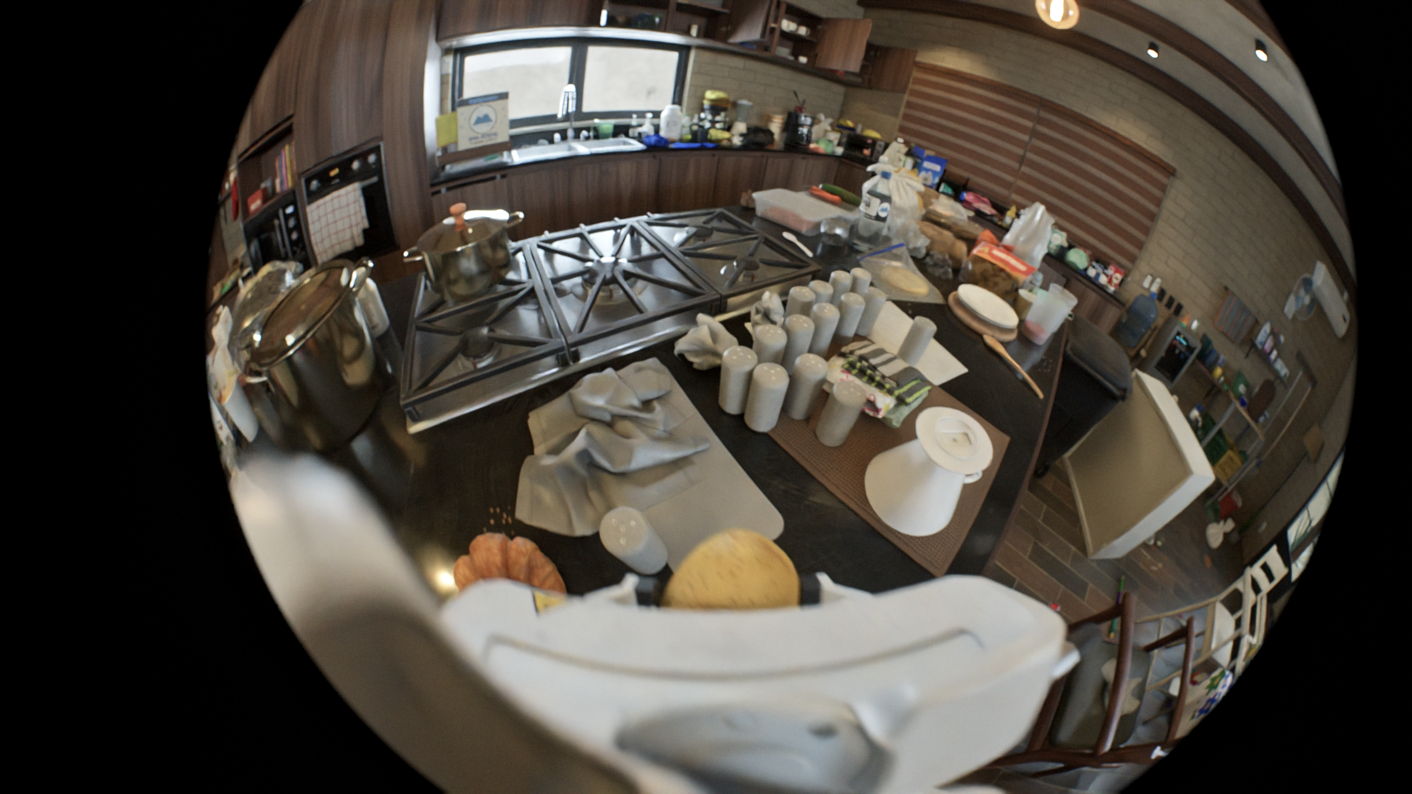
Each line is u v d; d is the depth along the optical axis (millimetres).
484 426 360
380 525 178
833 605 102
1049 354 836
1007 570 1109
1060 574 1058
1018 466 490
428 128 994
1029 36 1931
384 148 787
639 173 2033
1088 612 848
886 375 544
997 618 70
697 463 411
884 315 804
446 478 279
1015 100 2292
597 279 638
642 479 371
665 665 62
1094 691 299
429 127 1012
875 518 390
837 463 453
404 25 485
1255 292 955
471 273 464
